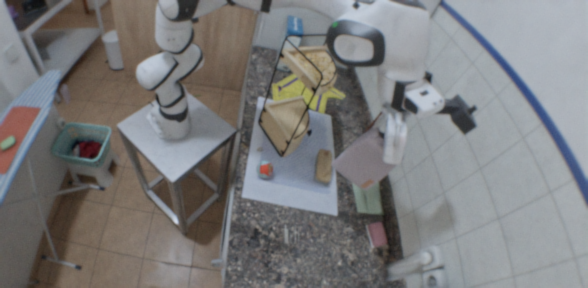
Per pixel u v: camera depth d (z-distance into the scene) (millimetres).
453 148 610
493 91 461
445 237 596
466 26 528
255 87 1133
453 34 590
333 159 998
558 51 265
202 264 1543
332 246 806
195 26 1792
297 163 952
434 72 697
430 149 713
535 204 333
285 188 886
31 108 874
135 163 1267
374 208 912
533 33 319
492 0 418
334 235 828
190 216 1549
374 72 1110
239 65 2128
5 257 962
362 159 561
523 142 375
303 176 927
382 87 382
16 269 1050
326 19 1142
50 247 1359
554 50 274
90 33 2238
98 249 1441
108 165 1624
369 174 582
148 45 1947
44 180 1318
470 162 541
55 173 1437
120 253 1464
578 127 241
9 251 998
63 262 1318
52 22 2672
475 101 526
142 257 1485
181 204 1173
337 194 915
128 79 2250
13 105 867
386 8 282
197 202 1752
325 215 861
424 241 680
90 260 1393
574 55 229
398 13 273
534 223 329
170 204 1705
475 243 485
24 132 811
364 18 317
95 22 2753
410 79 334
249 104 1067
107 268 1396
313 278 739
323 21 1155
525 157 369
